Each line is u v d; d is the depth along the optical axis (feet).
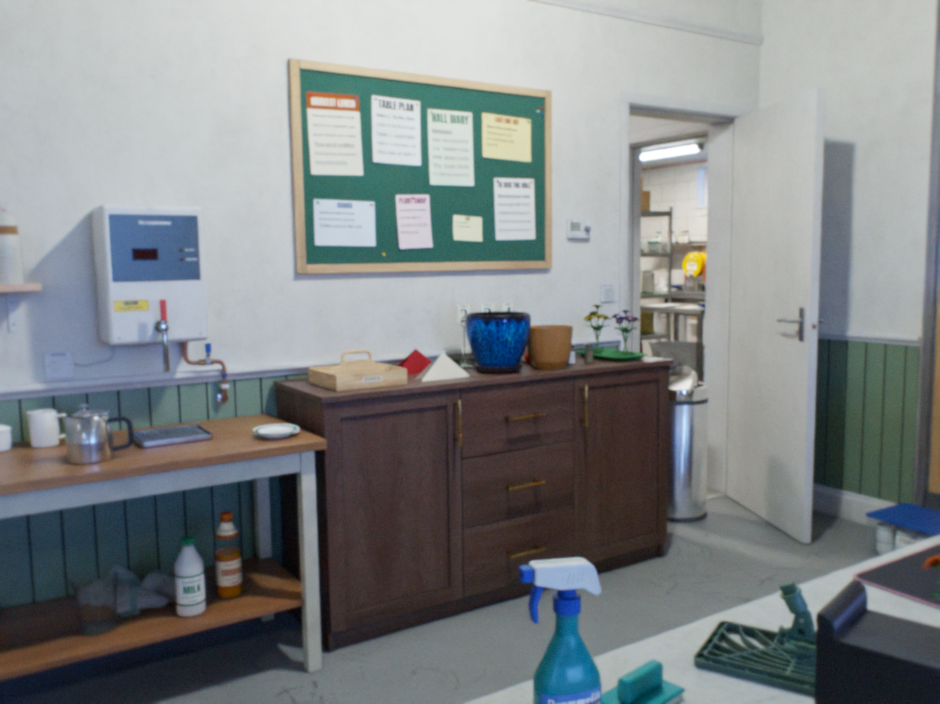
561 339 10.512
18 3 8.289
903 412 12.580
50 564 8.865
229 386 9.750
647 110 13.185
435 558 9.738
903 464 12.632
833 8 13.102
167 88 9.119
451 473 9.727
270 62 9.711
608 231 12.766
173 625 8.063
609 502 11.181
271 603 8.552
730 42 13.874
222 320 9.662
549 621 9.836
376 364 9.742
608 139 12.610
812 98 11.699
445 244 11.155
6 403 8.511
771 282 13.012
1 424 8.503
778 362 12.862
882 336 12.702
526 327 10.246
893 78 12.368
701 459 13.442
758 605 4.462
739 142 13.968
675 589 10.733
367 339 10.696
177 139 9.221
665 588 10.770
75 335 8.828
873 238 12.808
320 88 10.021
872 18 12.577
